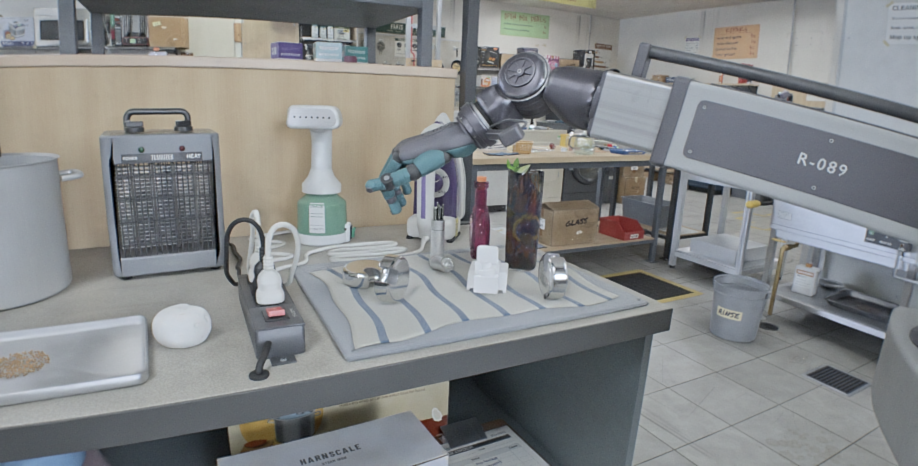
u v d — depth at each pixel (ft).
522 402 3.812
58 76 2.996
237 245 3.444
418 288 2.681
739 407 6.954
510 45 29.334
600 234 13.685
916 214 1.414
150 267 2.738
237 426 3.085
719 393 7.322
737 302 8.826
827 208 1.555
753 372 7.922
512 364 2.223
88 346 1.957
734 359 8.355
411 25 17.555
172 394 1.695
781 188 1.621
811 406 6.930
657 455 5.968
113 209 2.591
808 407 6.908
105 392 1.673
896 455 1.402
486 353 2.149
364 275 2.611
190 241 2.887
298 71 3.618
